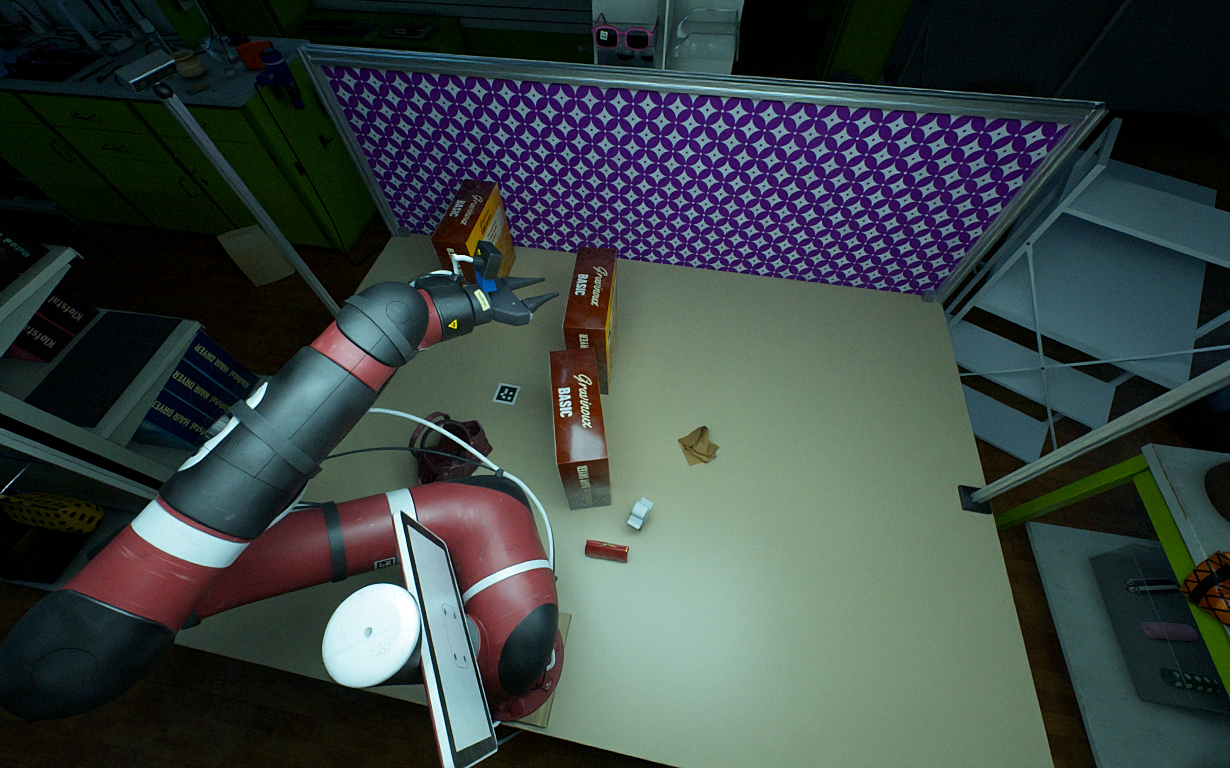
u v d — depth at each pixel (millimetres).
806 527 1057
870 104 994
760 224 1326
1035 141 1019
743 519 1069
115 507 1774
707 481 1119
